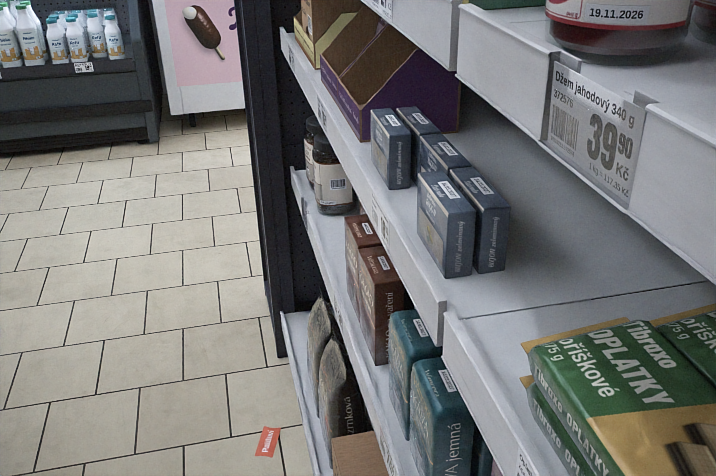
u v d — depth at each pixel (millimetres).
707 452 324
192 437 1532
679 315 446
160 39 2969
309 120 1362
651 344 392
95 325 1906
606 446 336
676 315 446
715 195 212
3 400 1649
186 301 2000
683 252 230
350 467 1072
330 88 1007
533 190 718
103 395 1657
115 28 2919
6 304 2005
